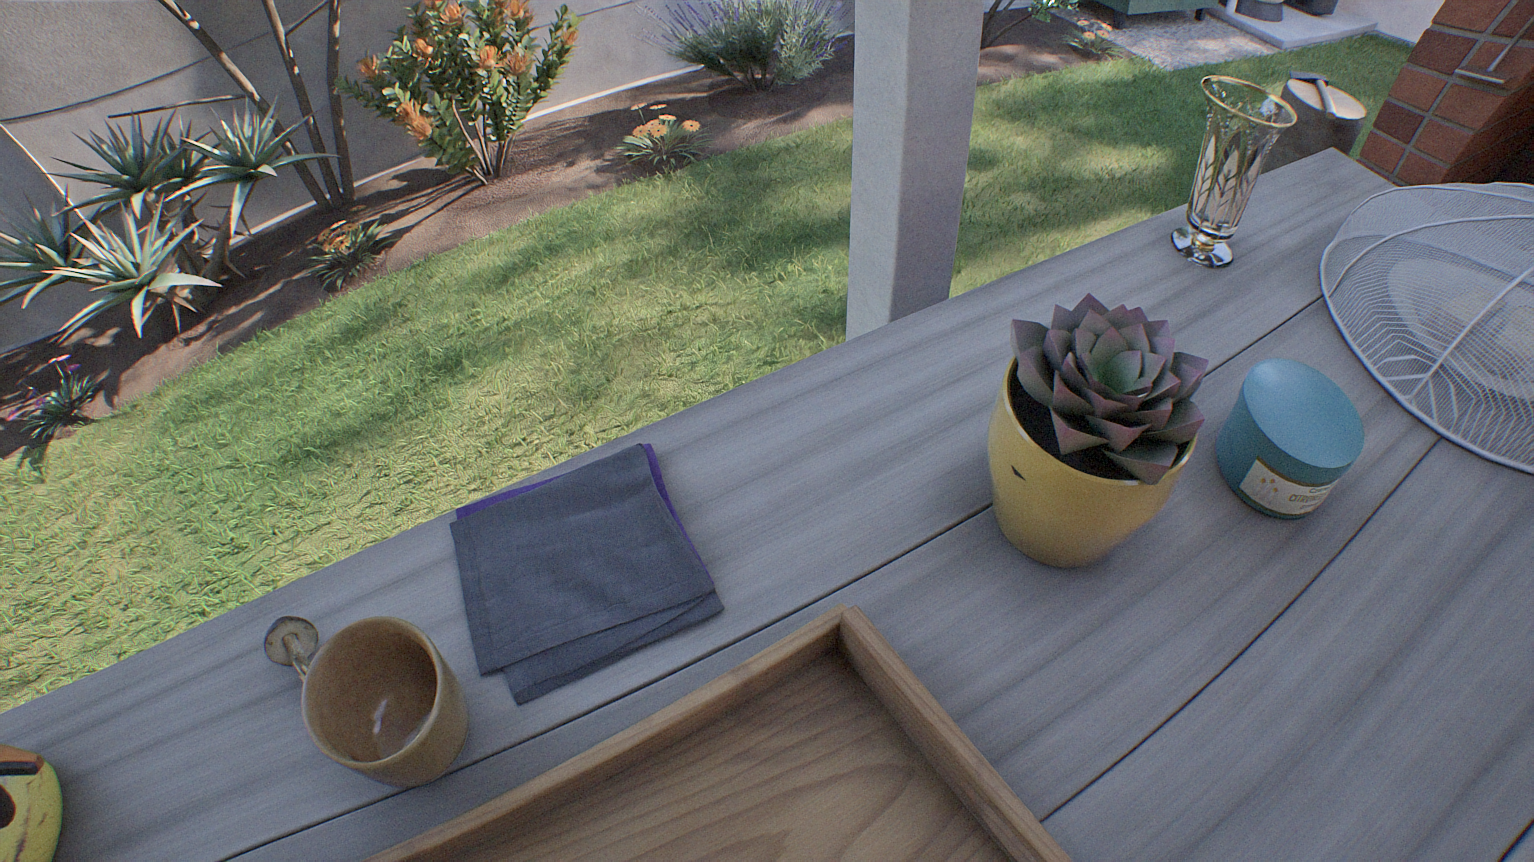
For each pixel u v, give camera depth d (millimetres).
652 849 318
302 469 1470
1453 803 294
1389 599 373
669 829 324
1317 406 405
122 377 1731
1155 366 345
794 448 481
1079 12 3106
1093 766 337
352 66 2027
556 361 1640
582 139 2320
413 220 2081
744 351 1631
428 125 1641
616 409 1538
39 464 1519
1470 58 1252
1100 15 3097
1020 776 338
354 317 1798
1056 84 2509
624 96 2520
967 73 722
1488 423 425
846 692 367
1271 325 541
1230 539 416
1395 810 295
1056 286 575
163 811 321
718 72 2422
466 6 1697
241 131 1634
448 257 1935
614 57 2487
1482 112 1265
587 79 2496
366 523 1373
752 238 1865
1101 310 379
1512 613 357
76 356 1822
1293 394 412
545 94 2163
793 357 1588
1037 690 367
